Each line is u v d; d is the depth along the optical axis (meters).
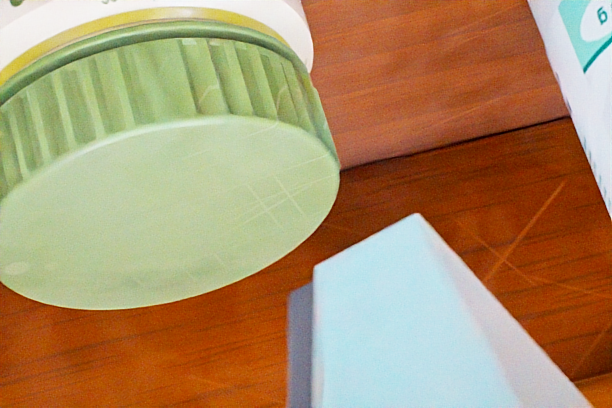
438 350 0.071
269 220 0.327
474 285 0.079
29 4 0.303
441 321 0.072
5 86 0.304
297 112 0.308
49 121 0.296
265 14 0.316
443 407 0.069
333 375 0.074
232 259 0.336
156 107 0.292
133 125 0.291
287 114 0.304
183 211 0.316
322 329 0.077
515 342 0.077
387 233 0.079
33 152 0.297
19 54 0.306
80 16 0.303
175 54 0.298
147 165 0.300
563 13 0.338
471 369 0.069
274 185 0.316
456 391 0.069
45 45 0.304
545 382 0.077
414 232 0.077
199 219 0.320
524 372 0.073
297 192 0.321
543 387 0.075
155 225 0.318
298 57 0.320
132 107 0.292
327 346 0.076
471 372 0.069
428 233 0.077
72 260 0.321
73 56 0.300
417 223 0.078
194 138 0.296
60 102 0.295
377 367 0.073
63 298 0.333
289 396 0.076
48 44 0.304
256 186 0.315
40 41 0.304
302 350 0.078
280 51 0.315
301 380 0.076
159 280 0.336
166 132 0.292
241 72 0.301
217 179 0.310
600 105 0.328
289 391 0.076
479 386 0.068
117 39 0.300
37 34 0.304
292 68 0.312
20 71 0.303
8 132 0.302
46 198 0.301
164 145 0.296
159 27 0.300
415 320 0.073
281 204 0.323
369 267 0.078
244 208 0.321
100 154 0.293
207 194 0.313
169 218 0.317
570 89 0.339
